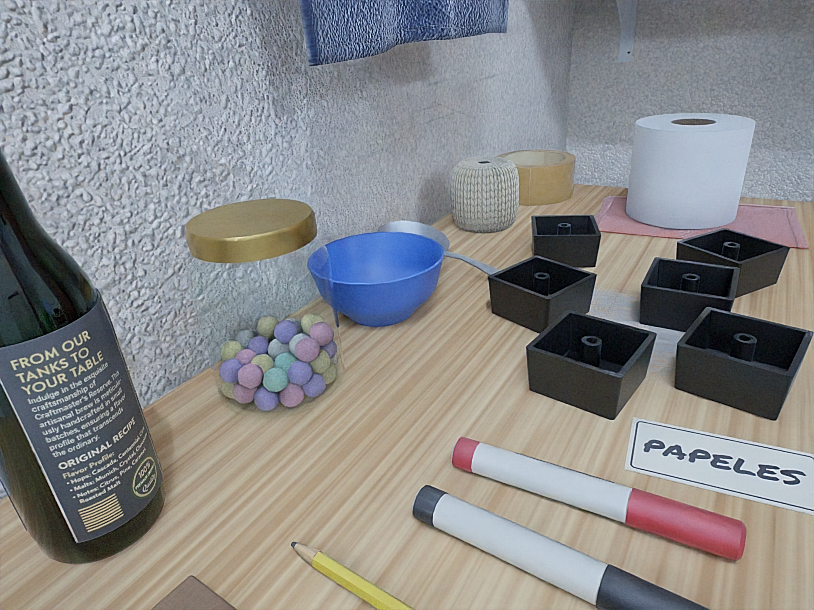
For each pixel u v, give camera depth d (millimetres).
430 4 413
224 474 312
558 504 278
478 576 245
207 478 310
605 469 297
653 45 965
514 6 789
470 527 253
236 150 421
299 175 484
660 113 1002
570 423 331
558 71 994
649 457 301
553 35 940
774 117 920
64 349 221
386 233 498
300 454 322
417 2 409
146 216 369
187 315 411
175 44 364
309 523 277
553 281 465
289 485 301
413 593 240
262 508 288
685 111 981
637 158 600
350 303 420
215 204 414
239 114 418
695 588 234
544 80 944
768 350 359
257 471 312
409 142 623
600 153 1084
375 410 354
